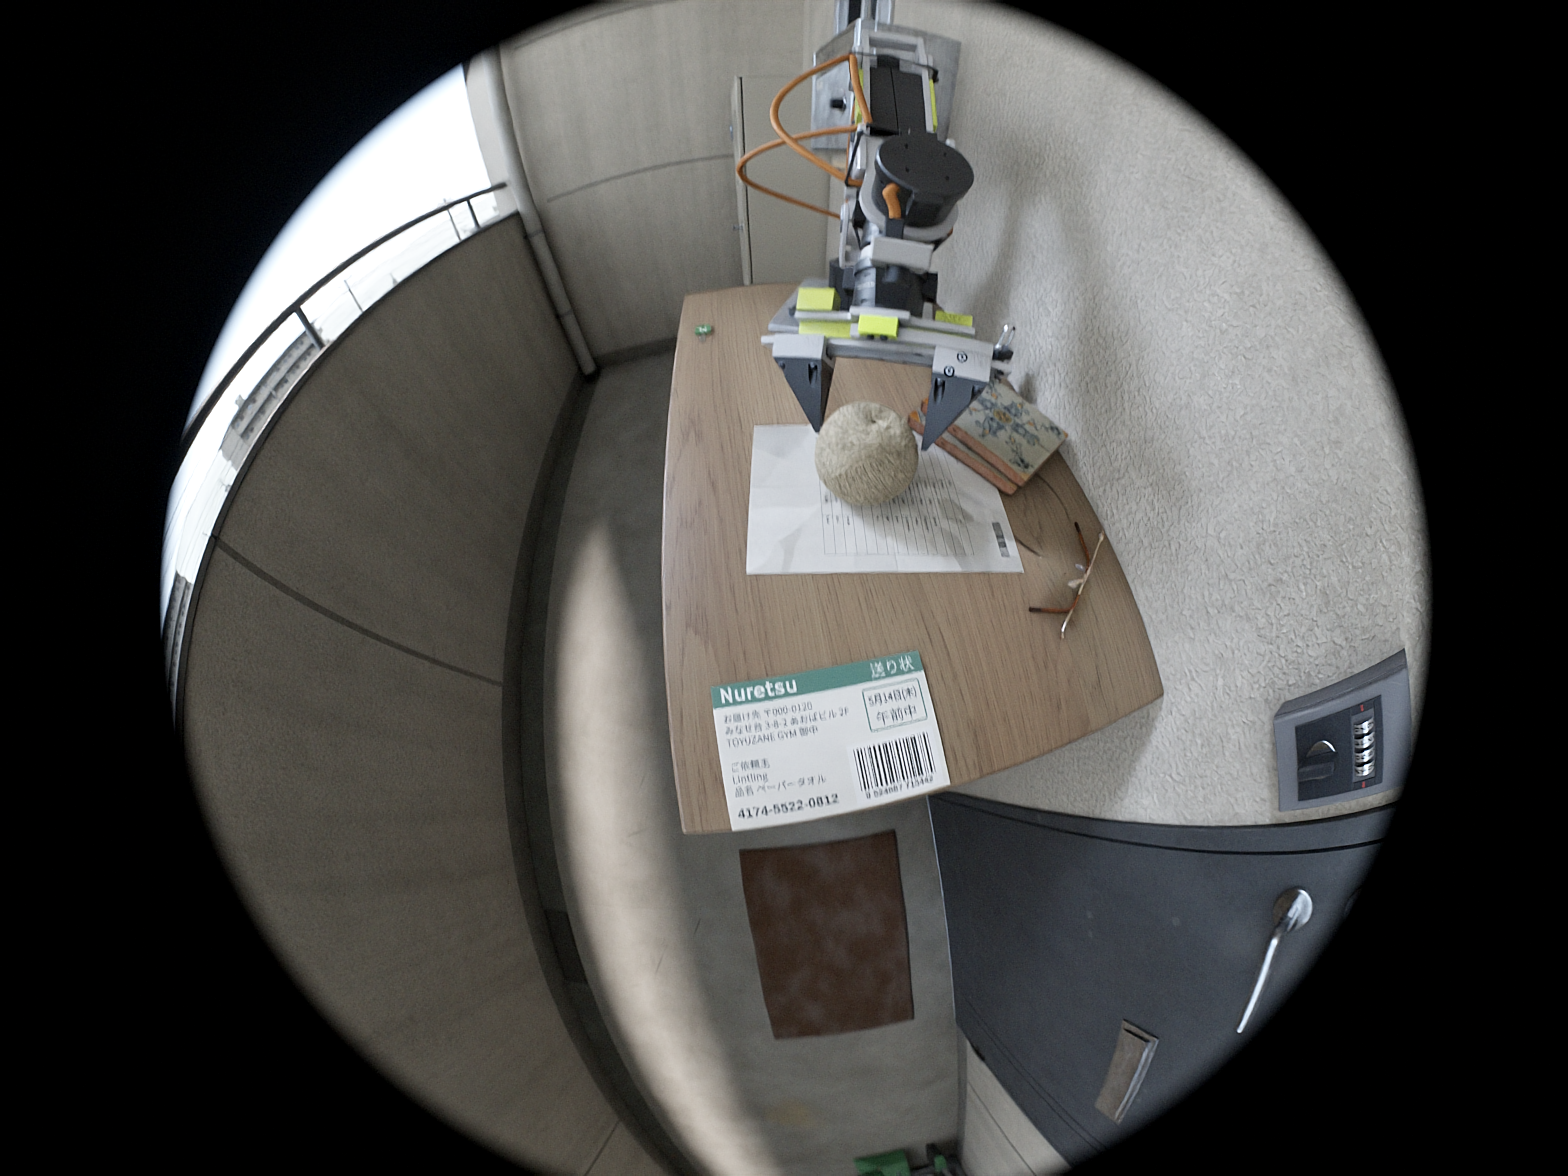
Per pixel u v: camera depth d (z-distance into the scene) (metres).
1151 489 0.239
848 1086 0.500
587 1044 0.507
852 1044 0.603
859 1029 0.629
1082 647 0.262
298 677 0.246
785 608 0.274
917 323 0.216
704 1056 0.564
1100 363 0.250
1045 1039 0.239
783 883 0.859
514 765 0.921
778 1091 0.490
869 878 0.862
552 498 1.374
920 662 0.256
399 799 0.438
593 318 1.447
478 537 0.921
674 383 0.382
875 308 0.215
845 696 0.247
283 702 0.194
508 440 1.073
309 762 0.223
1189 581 0.211
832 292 0.223
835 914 0.819
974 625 0.269
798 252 0.981
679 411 0.360
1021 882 0.465
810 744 0.234
